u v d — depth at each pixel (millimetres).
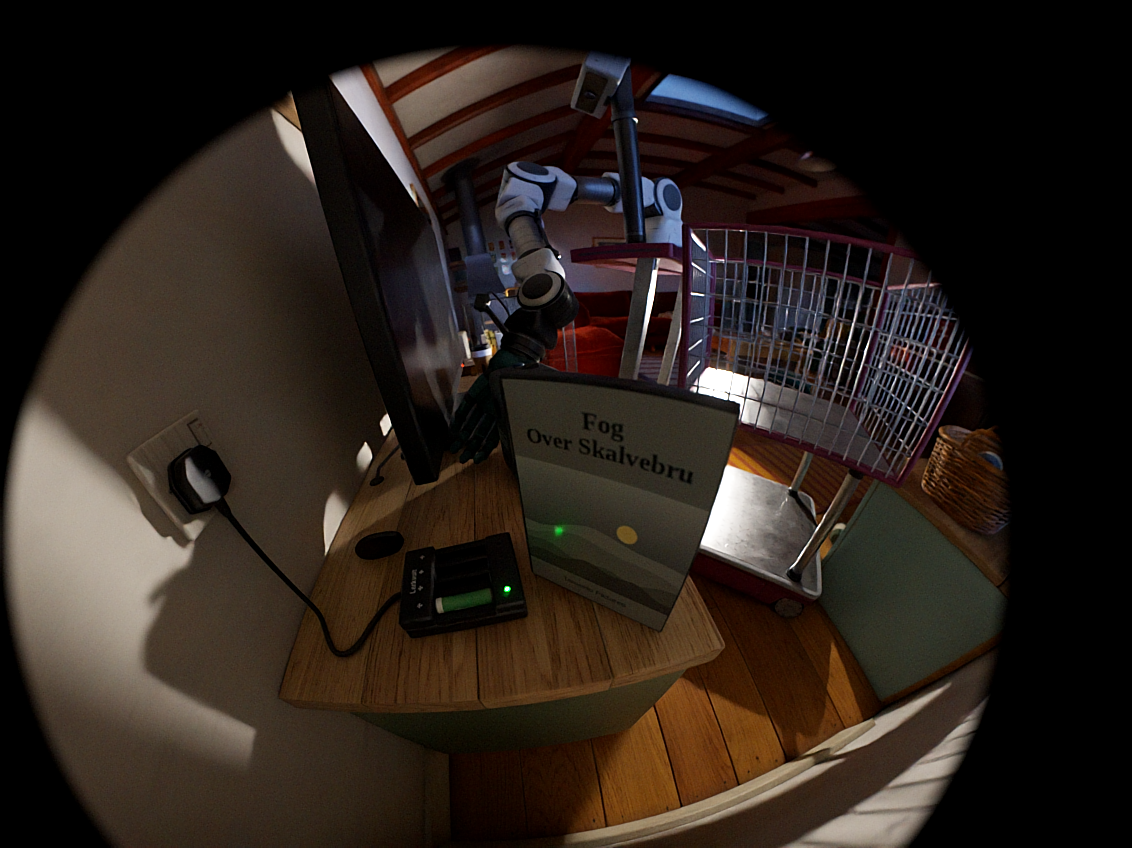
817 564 604
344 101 81
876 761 173
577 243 3057
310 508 353
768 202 1897
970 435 180
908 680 328
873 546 455
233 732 165
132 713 91
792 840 132
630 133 228
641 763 522
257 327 237
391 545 338
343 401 458
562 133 1335
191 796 105
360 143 124
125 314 87
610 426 147
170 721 115
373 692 229
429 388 355
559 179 336
